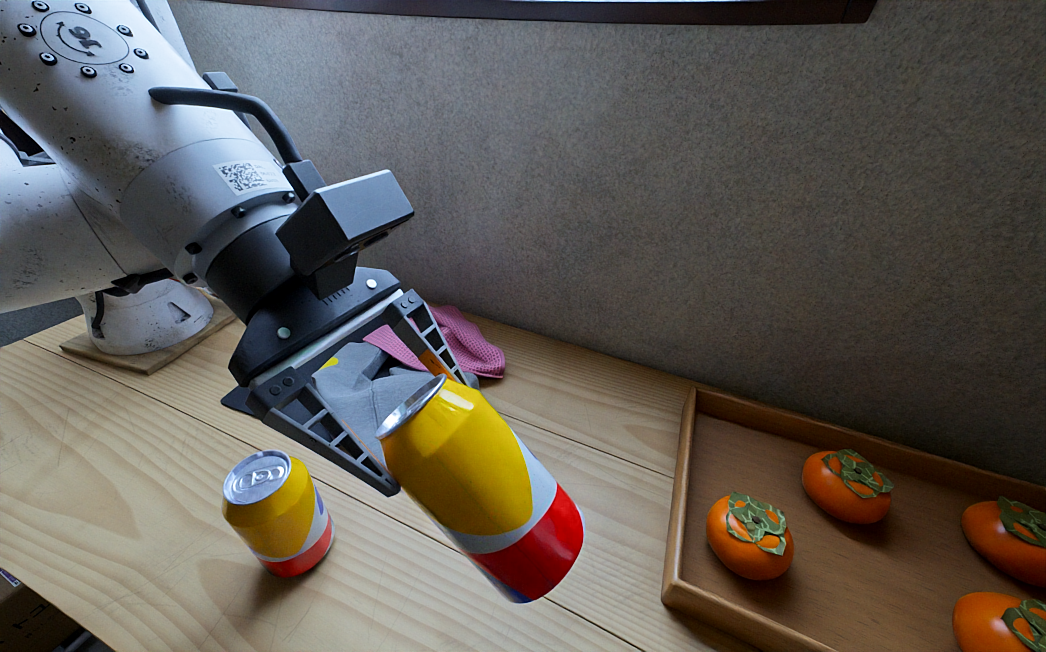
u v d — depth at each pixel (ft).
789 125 1.351
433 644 1.201
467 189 2.004
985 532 1.362
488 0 1.498
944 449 1.741
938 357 1.556
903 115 1.239
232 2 1.958
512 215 1.980
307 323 0.697
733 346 1.872
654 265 1.816
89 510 1.513
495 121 1.755
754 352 1.845
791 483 1.588
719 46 1.315
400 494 1.554
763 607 1.268
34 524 1.482
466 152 1.895
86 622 1.261
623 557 1.390
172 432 1.766
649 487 1.590
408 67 1.785
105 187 0.640
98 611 1.280
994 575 1.376
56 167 0.868
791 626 1.235
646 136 1.543
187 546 1.411
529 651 1.191
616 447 1.731
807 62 1.255
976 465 1.726
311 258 0.577
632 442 1.751
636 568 1.365
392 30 1.725
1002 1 1.076
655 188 1.633
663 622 1.251
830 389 1.794
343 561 1.370
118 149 0.620
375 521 1.474
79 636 3.389
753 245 1.598
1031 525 1.327
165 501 1.532
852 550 1.406
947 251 1.373
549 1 1.421
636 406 1.907
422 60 1.742
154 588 1.319
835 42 1.211
